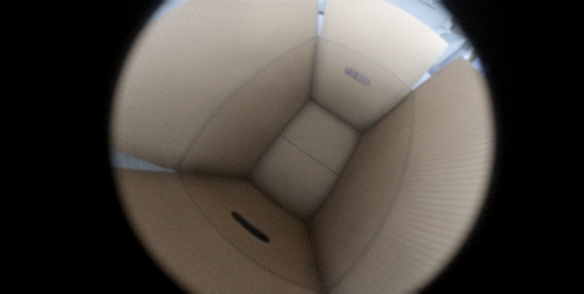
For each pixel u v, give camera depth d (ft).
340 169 1.498
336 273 0.308
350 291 0.178
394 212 0.346
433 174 0.268
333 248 0.504
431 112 0.406
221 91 0.490
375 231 0.361
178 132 0.361
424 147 0.380
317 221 1.040
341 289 0.208
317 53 1.043
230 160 0.890
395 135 0.713
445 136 0.272
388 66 0.704
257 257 0.328
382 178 0.599
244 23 0.351
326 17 0.659
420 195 0.279
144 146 0.207
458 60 0.208
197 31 0.217
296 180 1.432
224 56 0.393
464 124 0.180
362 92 1.119
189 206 0.314
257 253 0.355
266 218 0.781
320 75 1.294
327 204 1.163
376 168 0.740
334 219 0.791
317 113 1.780
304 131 1.671
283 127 1.605
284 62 0.769
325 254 0.506
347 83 1.153
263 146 1.374
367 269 0.227
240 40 0.402
